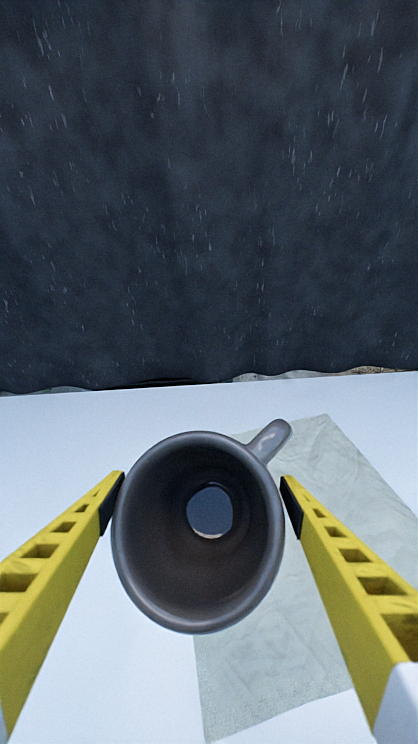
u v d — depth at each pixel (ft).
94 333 1.819
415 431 1.559
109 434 1.647
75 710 0.747
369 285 1.705
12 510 1.255
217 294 1.679
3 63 1.096
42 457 1.517
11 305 1.712
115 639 0.865
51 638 0.187
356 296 1.722
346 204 1.437
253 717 0.722
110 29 1.046
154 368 2.105
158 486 0.367
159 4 0.995
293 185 1.372
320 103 1.204
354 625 0.178
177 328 1.856
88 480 1.375
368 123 1.235
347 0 1.037
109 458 1.490
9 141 1.228
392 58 1.108
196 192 1.350
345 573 0.197
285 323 1.856
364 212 1.438
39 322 1.777
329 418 1.677
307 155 1.309
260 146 1.295
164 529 0.377
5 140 1.223
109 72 1.120
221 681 0.778
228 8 1.047
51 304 1.658
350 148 1.302
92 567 1.042
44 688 0.783
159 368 2.108
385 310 1.864
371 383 1.971
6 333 1.788
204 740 0.696
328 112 1.228
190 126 1.204
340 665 0.795
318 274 1.686
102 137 1.256
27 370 1.964
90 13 1.026
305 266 1.651
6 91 1.142
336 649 0.823
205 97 1.164
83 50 1.088
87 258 1.560
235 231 1.521
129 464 1.449
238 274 1.671
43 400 1.971
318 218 1.494
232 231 1.513
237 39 1.099
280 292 1.708
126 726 0.720
